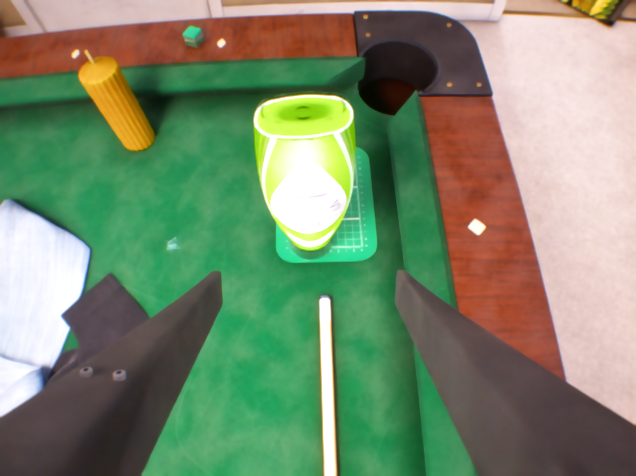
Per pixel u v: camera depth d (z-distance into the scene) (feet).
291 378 1.516
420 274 1.535
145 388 0.282
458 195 1.673
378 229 1.769
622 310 4.129
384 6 5.830
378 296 1.645
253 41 2.073
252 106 2.068
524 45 5.816
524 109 5.284
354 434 1.432
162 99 2.101
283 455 1.406
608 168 4.888
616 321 4.082
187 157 1.940
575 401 0.239
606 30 6.008
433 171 1.721
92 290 1.656
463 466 1.259
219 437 1.431
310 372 1.525
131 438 0.255
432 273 1.535
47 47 2.105
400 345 1.562
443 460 1.269
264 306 1.633
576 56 5.734
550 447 0.201
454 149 1.771
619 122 5.204
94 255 1.733
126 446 0.248
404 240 1.600
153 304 1.640
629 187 4.770
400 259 1.710
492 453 0.249
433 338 0.380
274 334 1.586
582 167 4.893
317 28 2.109
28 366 1.507
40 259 1.684
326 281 1.674
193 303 0.418
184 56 2.036
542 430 0.214
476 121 1.836
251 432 1.438
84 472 0.197
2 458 0.186
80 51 2.079
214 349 1.563
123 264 1.714
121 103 1.678
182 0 5.685
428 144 1.780
